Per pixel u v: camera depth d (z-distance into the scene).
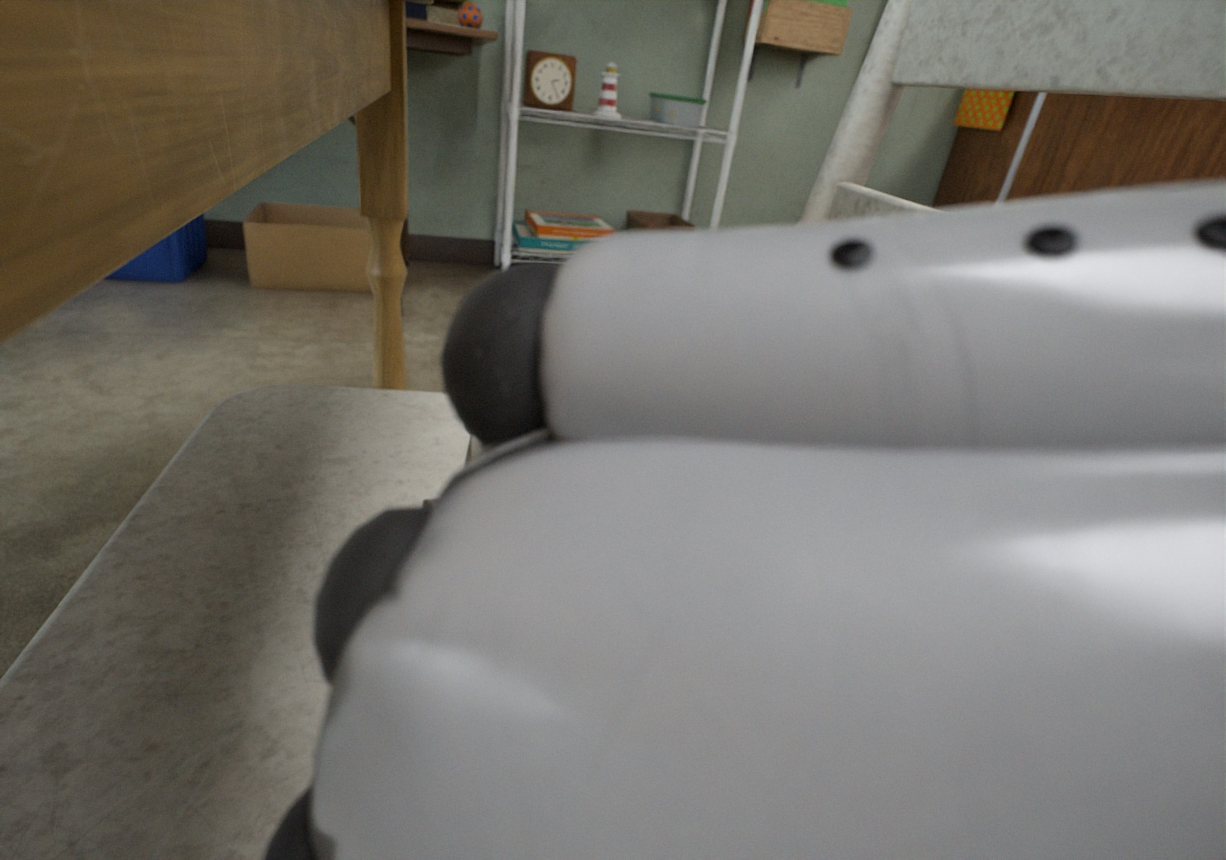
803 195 2.706
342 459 0.418
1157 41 0.257
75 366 1.434
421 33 1.618
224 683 0.264
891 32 0.413
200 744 0.240
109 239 0.082
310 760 0.240
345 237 2.002
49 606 0.850
